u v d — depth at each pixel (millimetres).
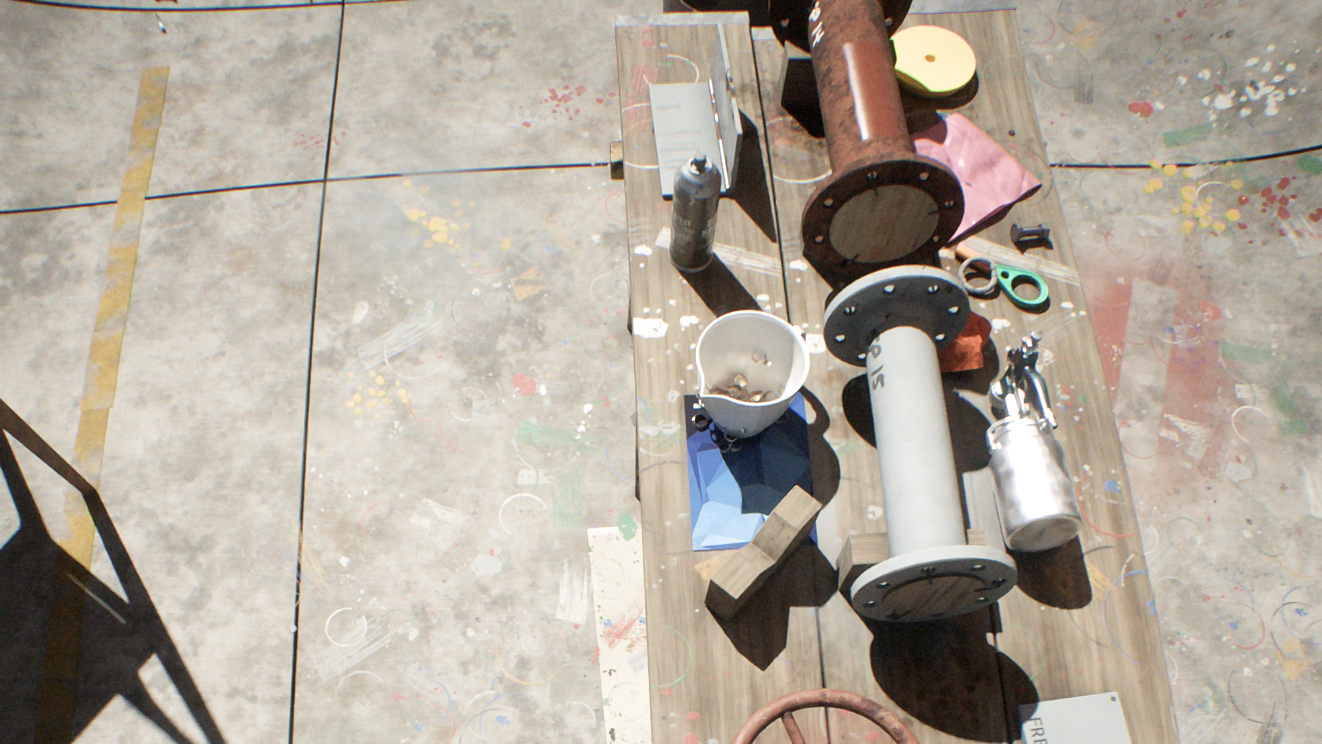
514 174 2392
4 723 2050
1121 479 1314
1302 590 2078
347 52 2520
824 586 1279
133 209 2396
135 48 2543
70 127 2477
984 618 1264
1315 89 2420
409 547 2136
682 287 1400
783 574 1284
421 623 2091
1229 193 2358
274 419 2224
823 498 1310
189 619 2102
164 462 2201
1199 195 2358
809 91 1462
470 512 2155
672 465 1328
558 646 2072
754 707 1239
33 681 2073
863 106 1266
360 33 2538
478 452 2193
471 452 2193
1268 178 2365
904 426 1173
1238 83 2438
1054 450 1218
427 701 2046
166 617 2104
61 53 2540
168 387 2252
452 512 2156
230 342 2280
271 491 2177
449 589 2110
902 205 1241
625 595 2098
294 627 2090
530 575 2115
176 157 2439
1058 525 1214
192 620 2101
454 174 2396
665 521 1307
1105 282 2287
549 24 2531
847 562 1223
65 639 2095
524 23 2534
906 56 1490
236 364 2264
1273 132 2397
